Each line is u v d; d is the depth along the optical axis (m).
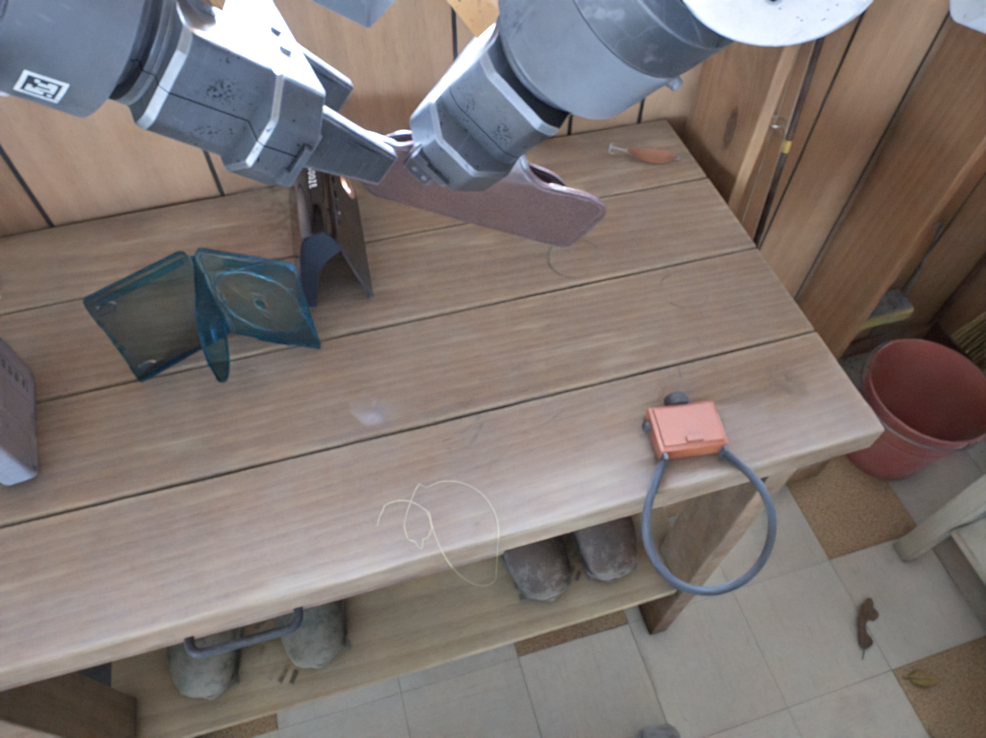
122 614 0.555
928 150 1.038
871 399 1.409
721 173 0.901
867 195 1.182
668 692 1.280
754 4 0.217
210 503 0.612
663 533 1.190
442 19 0.754
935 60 0.989
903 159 1.088
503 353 0.713
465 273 0.777
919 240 1.109
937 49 0.995
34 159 0.746
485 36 0.364
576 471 0.635
